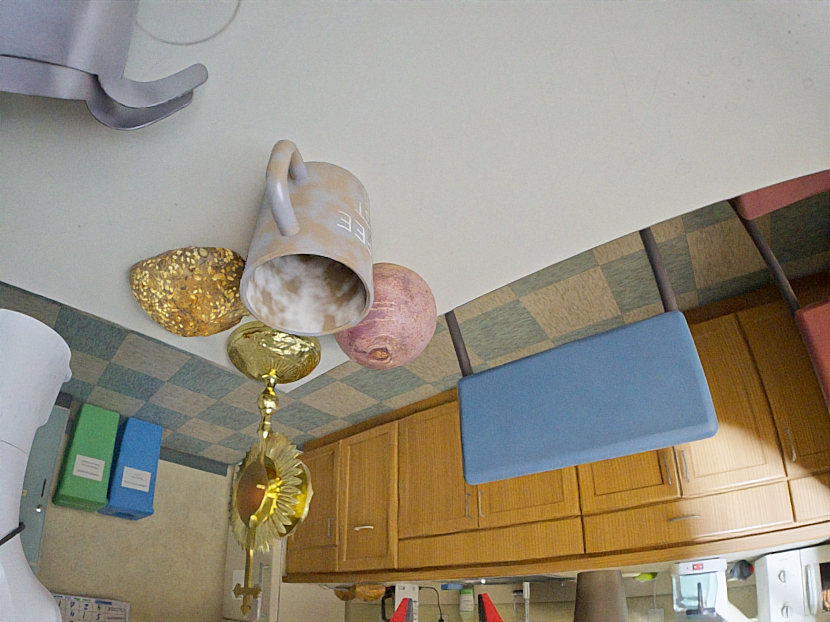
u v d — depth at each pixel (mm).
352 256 215
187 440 2774
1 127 170
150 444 2466
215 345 453
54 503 2233
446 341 1613
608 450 490
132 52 147
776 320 889
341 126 208
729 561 1214
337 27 144
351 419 2384
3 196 226
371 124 205
